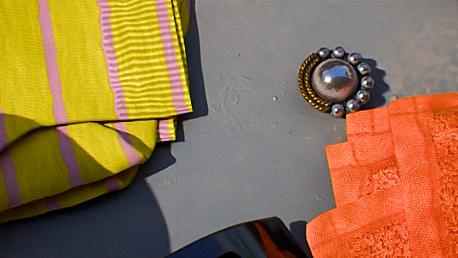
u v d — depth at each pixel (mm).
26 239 383
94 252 382
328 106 398
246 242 354
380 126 389
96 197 390
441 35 420
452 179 360
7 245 382
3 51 399
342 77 395
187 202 390
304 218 389
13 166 378
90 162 380
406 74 413
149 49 405
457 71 414
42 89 393
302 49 417
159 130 397
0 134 380
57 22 409
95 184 385
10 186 375
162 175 394
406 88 411
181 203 390
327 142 401
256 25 420
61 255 381
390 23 422
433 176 361
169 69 402
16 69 396
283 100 408
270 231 366
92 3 413
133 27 409
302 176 395
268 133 402
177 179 394
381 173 374
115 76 400
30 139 384
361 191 373
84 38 406
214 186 393
